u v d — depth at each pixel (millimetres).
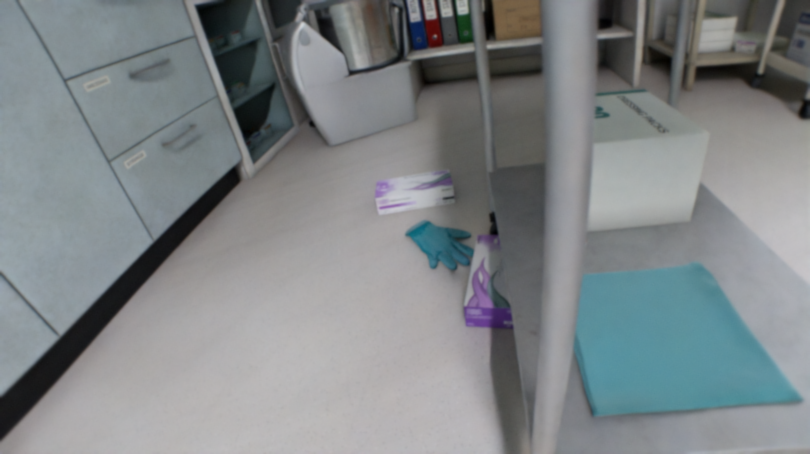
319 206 1364
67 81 879
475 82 2325
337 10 1546
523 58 2307
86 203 934
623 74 1918
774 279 467
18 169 768
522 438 586
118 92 1032
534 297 544
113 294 1060
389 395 703
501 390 666
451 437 613
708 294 468
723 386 367
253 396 751
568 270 212
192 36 1331
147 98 1138
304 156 1808
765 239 810
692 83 1640
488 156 854
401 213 1220
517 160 1369
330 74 1669
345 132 1821
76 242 902
